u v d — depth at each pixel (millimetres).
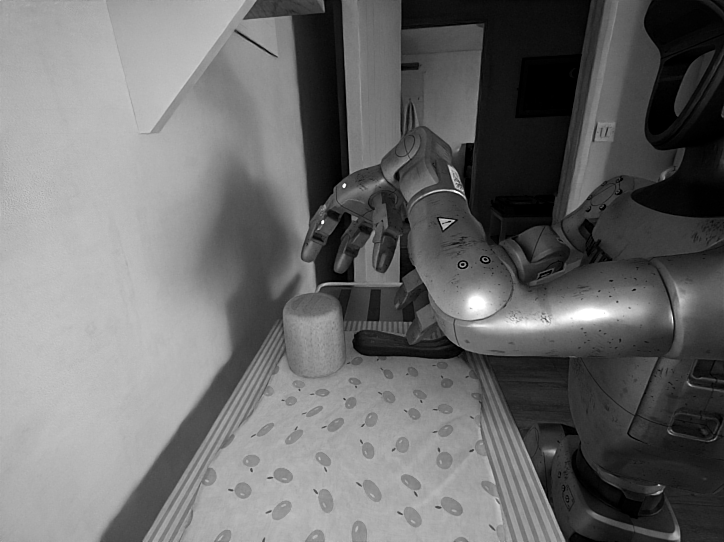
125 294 330
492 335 243
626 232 324
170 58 319
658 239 283
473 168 3332
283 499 317
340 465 347
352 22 799
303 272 997
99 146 301
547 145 3165
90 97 292
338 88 1641
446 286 261
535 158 3216
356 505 309
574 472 447
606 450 352
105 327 307
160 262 380
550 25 2836
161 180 382
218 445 377
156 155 374
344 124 1697
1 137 225
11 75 231
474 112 5975
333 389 451
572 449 480
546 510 299
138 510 346
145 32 313
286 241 836
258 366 504
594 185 1678
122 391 326
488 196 3386
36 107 247
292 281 886
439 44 5158
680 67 315
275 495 321
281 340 565
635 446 320
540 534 281
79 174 281
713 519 1076
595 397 356
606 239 353
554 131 3117
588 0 2751
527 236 415
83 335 285
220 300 513
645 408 304
